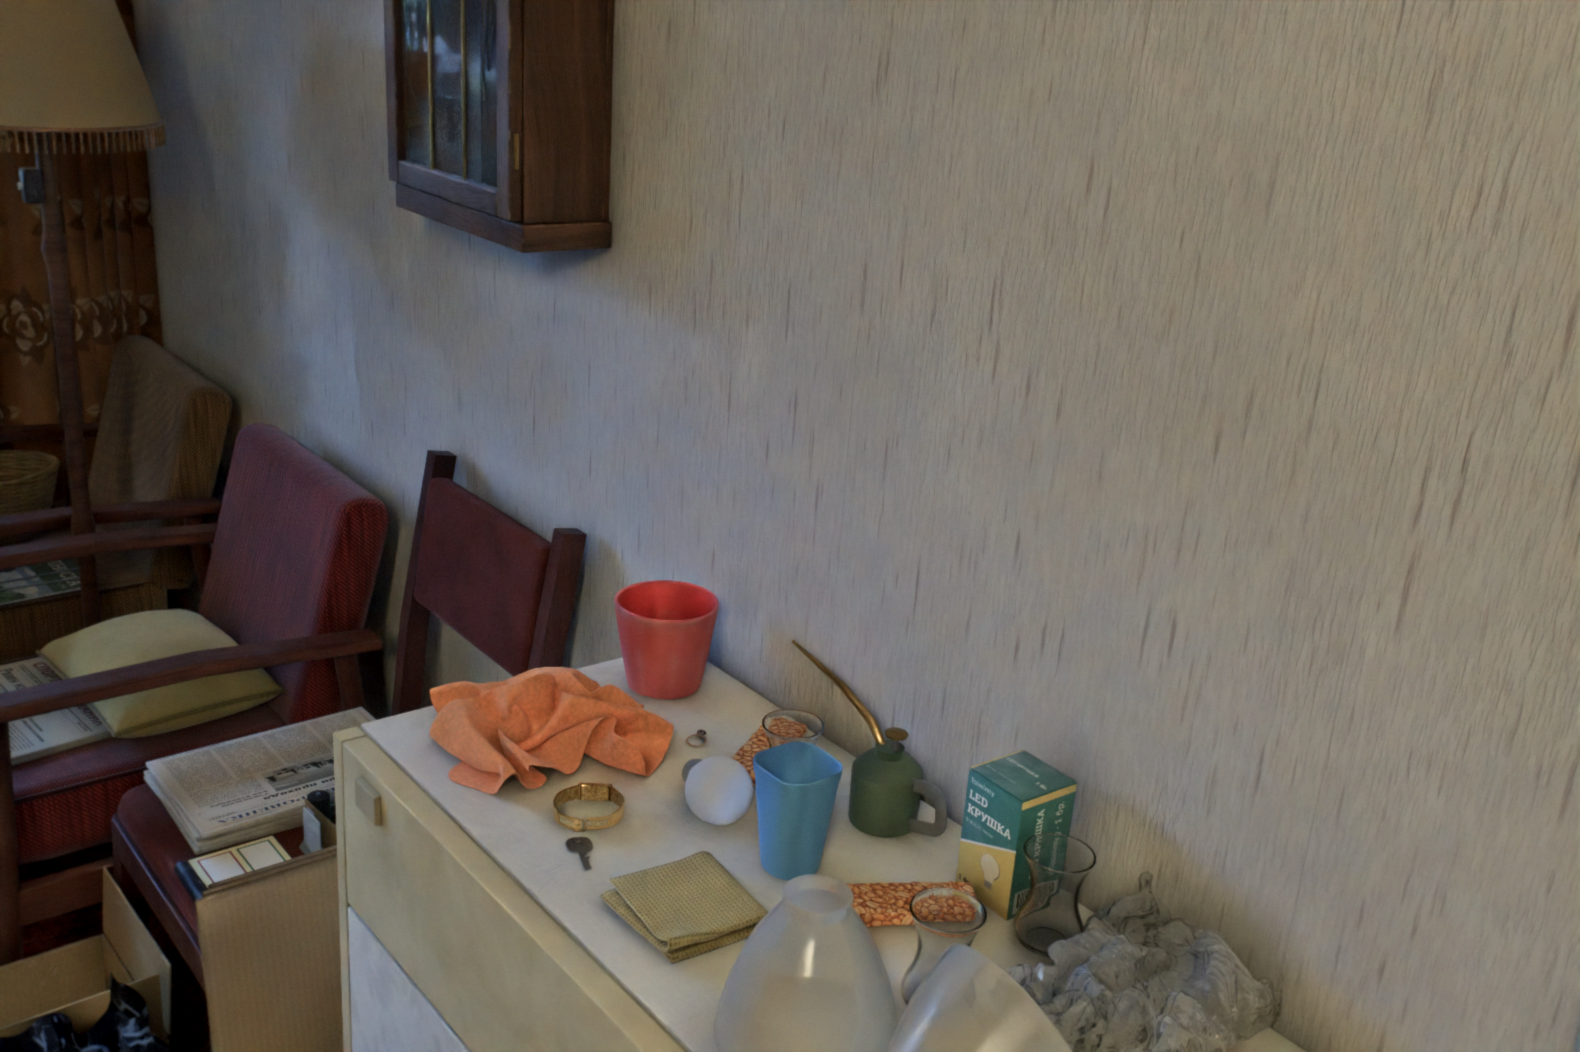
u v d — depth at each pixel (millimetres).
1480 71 902
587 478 1813
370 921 1434
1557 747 933
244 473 2397
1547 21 869
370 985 1463
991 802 1208
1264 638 1086
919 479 1347
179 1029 2206
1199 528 1115
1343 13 963
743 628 1605
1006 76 1190
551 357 1833
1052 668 1256
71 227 2890
